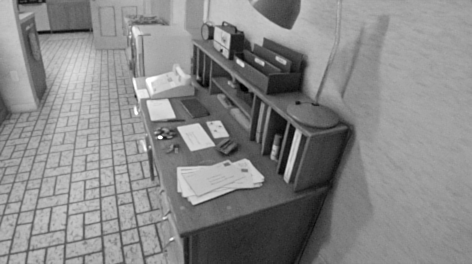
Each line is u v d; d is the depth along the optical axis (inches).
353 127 27.48
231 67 41.21
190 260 28.03
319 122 26.08
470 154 16.89
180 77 49.25
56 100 105.36
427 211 20.43
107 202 61.21
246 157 34.54
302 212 32.66
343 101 28.34
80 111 99.03
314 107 27.37
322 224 33.93
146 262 48.87
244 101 40.97
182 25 100.35
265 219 29.59
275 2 23.22
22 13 97.72
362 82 25.64
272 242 33.36
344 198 29.79
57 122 90.32
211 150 35.22
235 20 49.90
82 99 108.29
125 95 115.39
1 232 48.71
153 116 41.45
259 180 30.30
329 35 28.83
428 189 20.26
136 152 79.99
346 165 29.02
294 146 28.60
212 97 50.50
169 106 45.03
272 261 36.57
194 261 27.92
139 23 100.75
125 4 168.06
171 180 29.36
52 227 52.49
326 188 30.66
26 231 50.30
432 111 19.40
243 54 39.82
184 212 25.49
